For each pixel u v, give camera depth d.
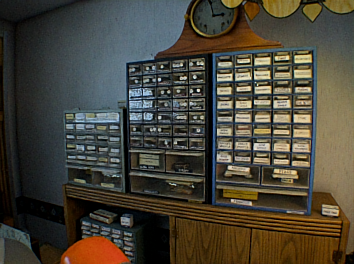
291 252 0.666
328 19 0.830
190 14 0.776
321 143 0.877
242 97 0.768
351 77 0.818
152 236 1.036
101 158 0.931
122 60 1.181
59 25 1.331
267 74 0.680
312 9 0.600
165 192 0.878
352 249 0.852
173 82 0.803
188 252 0.793
